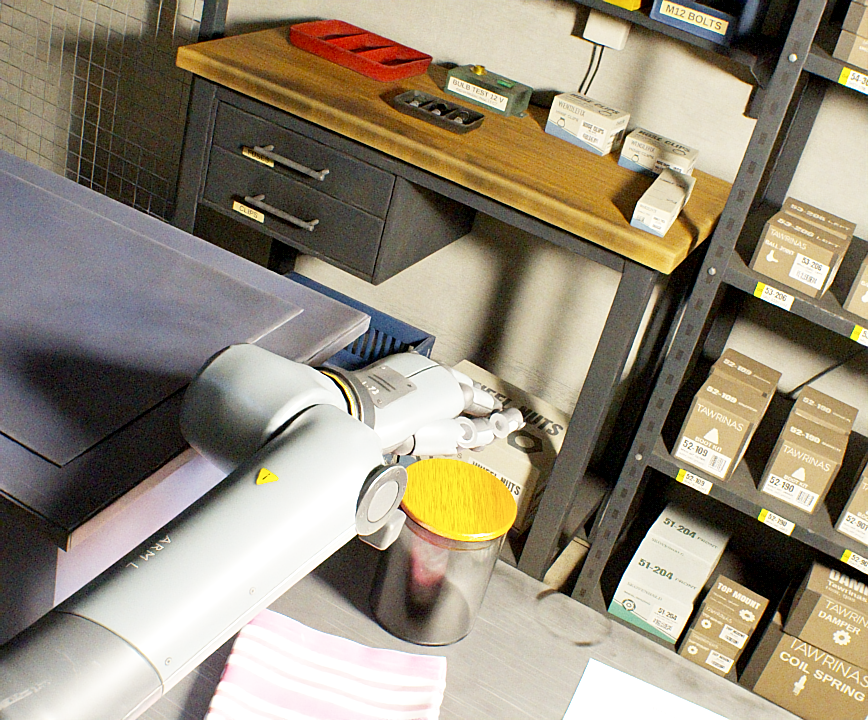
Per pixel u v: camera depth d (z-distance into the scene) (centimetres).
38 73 304.0
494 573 103.6
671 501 244.3
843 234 185.4
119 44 286.6
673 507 242.5
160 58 281.7
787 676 207.4
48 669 48.9
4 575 68.3
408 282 269.3
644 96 226.1
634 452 202.7
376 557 101.7
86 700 49.2
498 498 92.1
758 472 204.2
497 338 262.9
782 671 207.6
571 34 228.8
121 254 87.0
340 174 211.3
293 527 57.2
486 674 92.2
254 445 61.6
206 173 226.8
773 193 218.8
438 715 87.2
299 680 85.5
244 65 213.8
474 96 224.2
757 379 207.1
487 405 81.3
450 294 264.9
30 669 48.7
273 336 82.3
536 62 234.7
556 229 194.2
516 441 228.2
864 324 176.1
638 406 248.4
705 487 198.6
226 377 63.4
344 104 206.9
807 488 194.5
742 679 212.7
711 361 237.6
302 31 234.1
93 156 304.4
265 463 58.8
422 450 75.8
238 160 221.6
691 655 215.4
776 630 205.4
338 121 203.6
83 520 61.2
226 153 222.4
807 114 210.2
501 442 226.6
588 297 248.1
